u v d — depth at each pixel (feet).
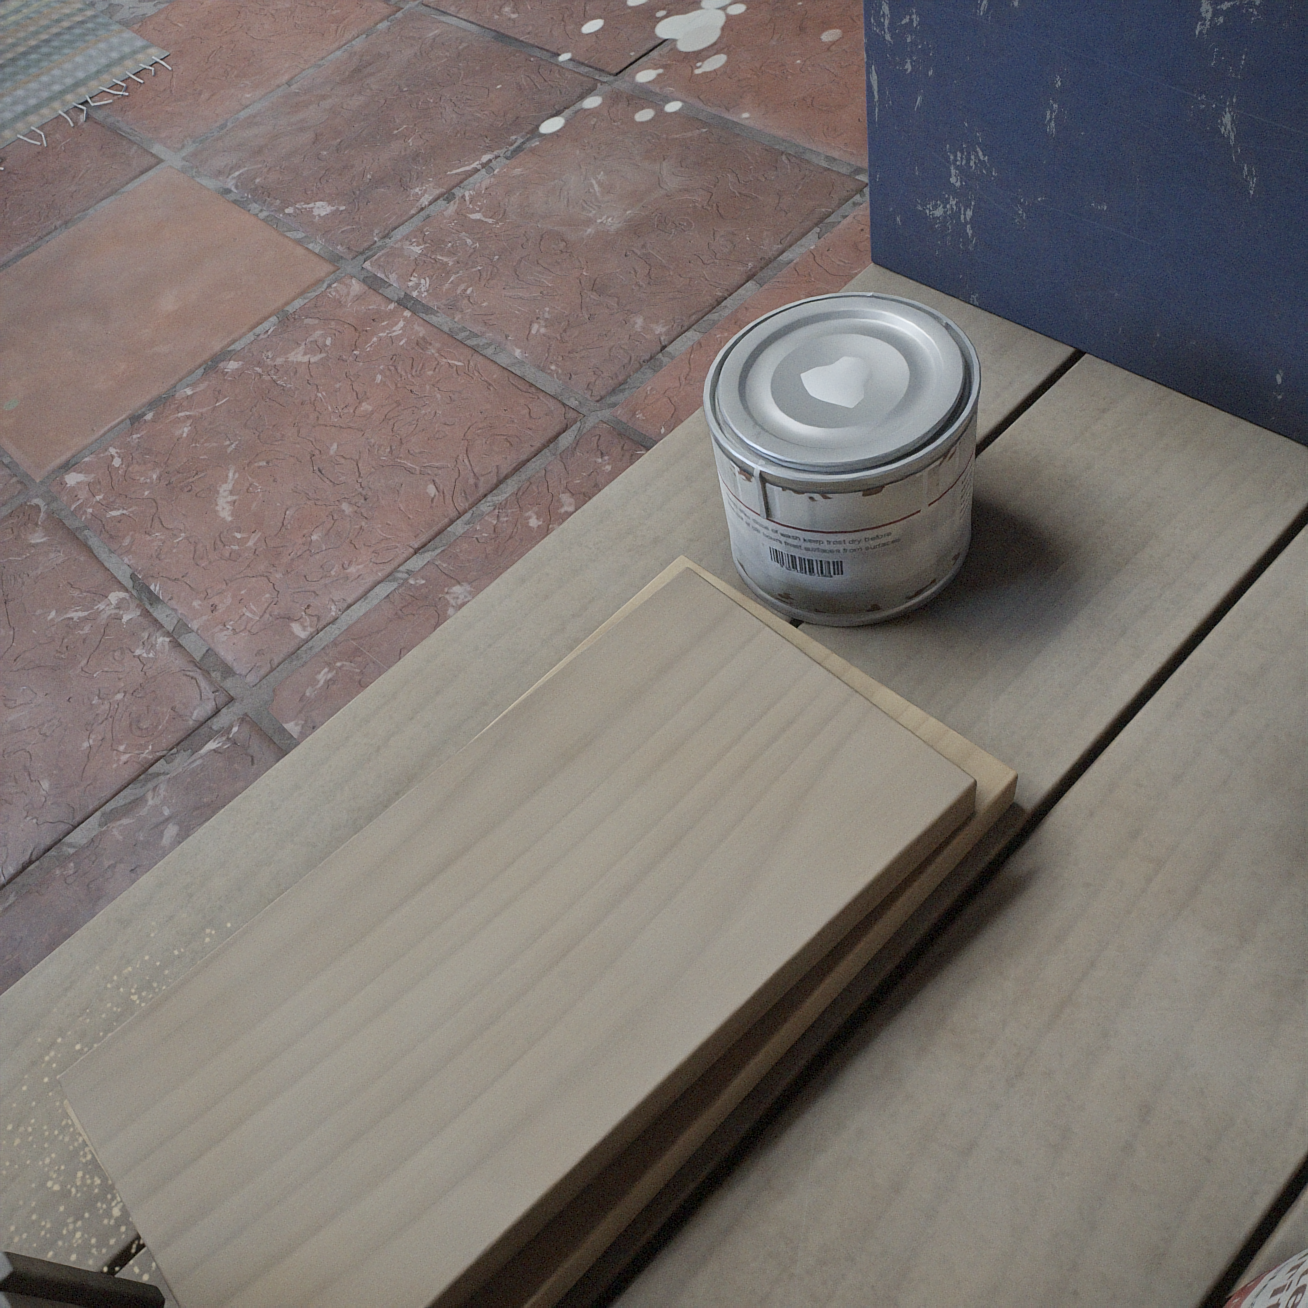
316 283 3.057
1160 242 1.303
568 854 1.091
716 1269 0.985
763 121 3.081
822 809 1.068
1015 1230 0.960
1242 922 1.064
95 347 3.072
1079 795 1.162
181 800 2.188
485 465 2.546
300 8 3.973
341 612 2.388
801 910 1.018
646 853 1.076
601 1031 0.990
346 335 2.900
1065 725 1.208
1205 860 1.102
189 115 3.692
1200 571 1.282
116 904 1.301
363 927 1.088
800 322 1.261
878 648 1.304
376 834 1.142
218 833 1.329
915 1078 1.041
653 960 1.017
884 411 1.168
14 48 4.190
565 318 2.777
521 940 1.051
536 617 1.421
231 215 3.313
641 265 2.836
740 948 1.009
